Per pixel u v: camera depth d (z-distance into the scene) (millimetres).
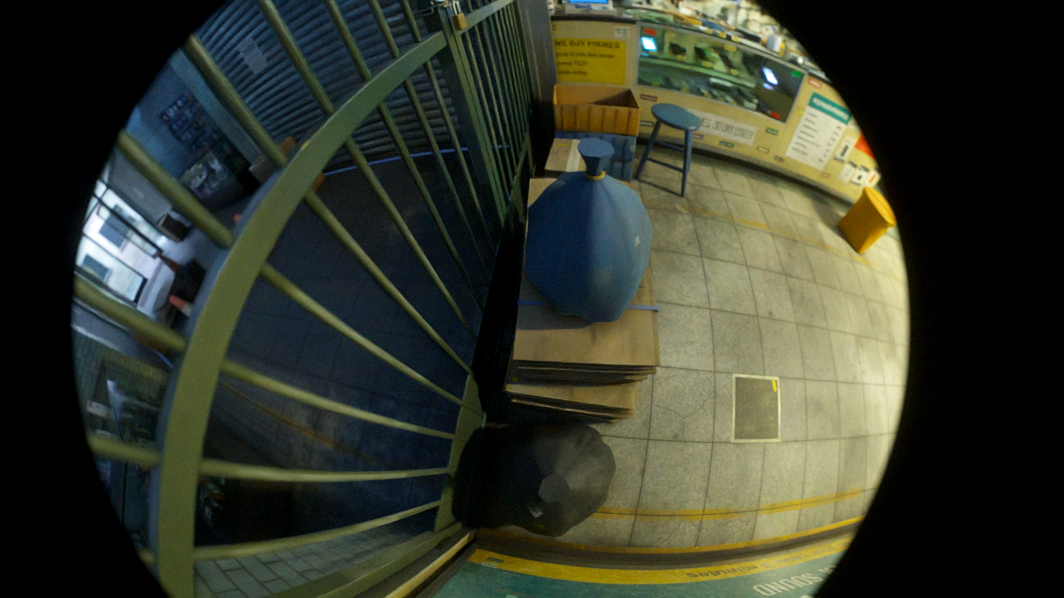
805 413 810
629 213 521
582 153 442
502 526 977
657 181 1486
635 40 962
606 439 1035
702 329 1107
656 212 1396
